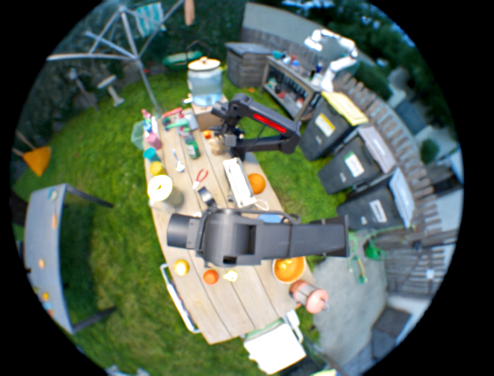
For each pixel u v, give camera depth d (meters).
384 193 0.749
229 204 0.646
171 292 0.462
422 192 0.581
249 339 0.448
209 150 0.751
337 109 0.910
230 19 1.736
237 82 2.203
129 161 1.492
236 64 1.838
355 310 0.929
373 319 0.784
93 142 1.574
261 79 2.161
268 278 0.525
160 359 0.580
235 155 0.655
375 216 0.885
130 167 1.444
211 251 0.137
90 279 0.826
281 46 1.634
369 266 1.190
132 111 1.883
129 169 1.460
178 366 0.556
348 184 1.165
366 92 0.913
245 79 2.066
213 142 0.647
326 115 1.115
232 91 2.239
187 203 0.630
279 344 0.409
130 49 1.526
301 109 1.559
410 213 0.556
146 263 1.099
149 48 1.815
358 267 1.195
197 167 0.705
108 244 1.081
